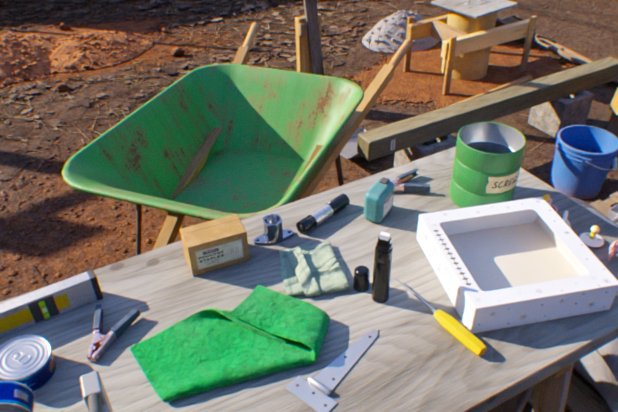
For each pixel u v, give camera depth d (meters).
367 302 1.026
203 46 4.006
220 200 1.958
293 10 4.533
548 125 2.935
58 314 1.018
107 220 2.493
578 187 2.486
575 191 2.503
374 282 1.001
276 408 0.862
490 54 3.764
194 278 1.085
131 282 1.081
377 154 2.442
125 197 1.502
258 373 0.895
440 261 1.046
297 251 1.116
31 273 2.244
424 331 0.970
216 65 2.223
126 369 0.925
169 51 3.956
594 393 1.615
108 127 3.126
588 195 2.509
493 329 0.967
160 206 1.471
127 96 3.432
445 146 2.542
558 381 1.136
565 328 0.968
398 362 0.922
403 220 1.205
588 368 1.590
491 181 1.159
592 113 3.128
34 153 2.949
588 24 4.147
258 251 1.140
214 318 0.997
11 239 2.410
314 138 2.127
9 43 3.757
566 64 3.613
